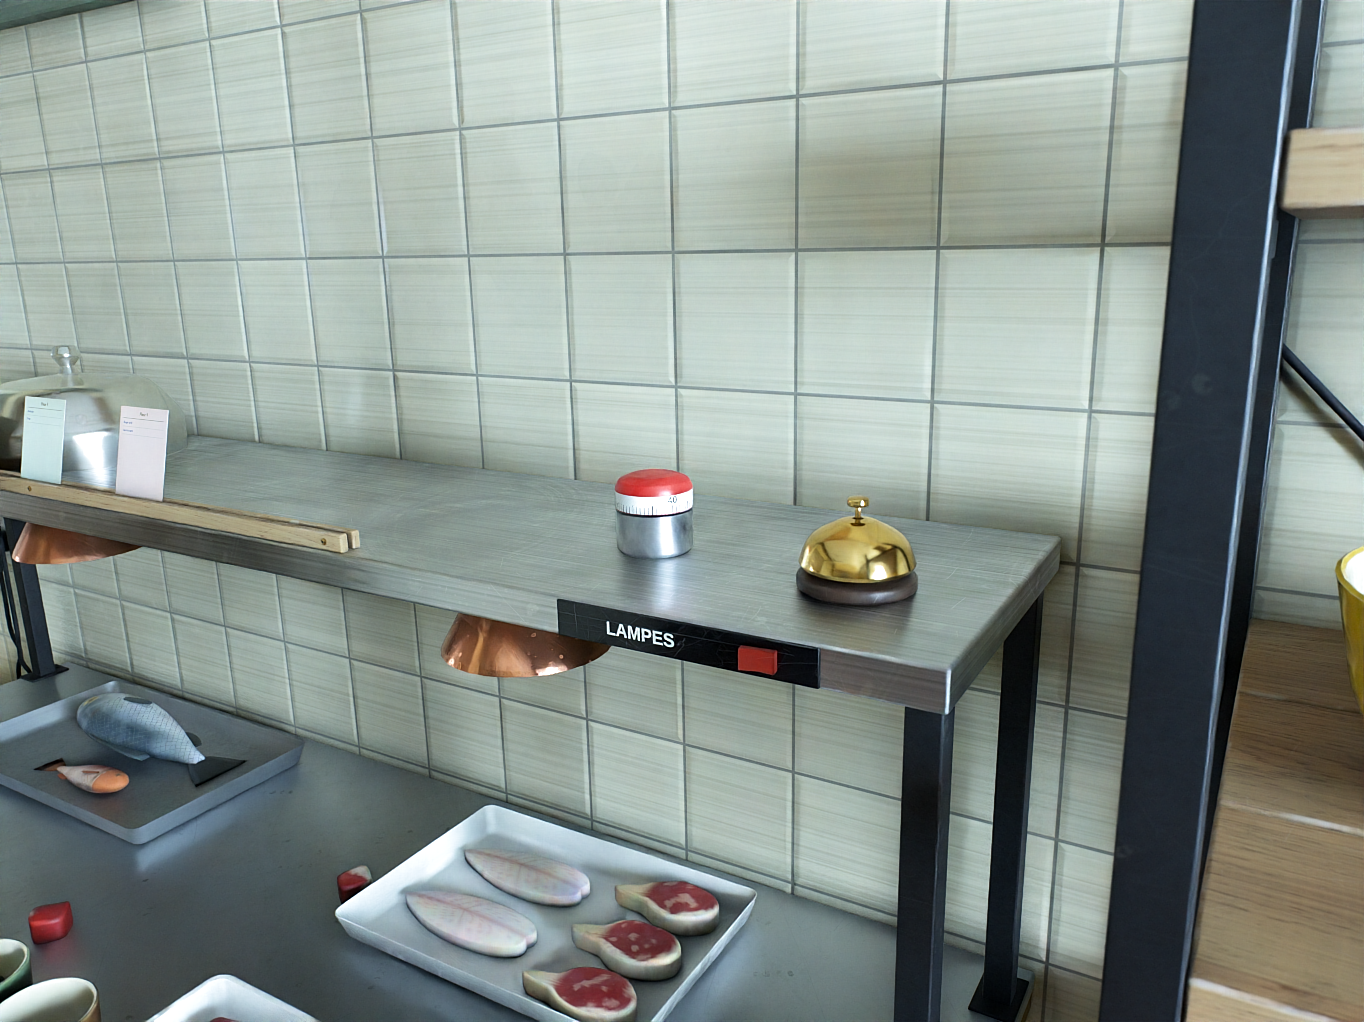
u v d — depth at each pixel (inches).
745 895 41.81
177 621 62.23
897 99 33.93
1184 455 14.46
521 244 42.98
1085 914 37.00
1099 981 37.30
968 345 34.56
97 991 35.74
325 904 43.22
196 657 62.06
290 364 51.91
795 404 38.27
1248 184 13.36
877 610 27.12
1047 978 38.32
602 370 42.33
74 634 68.79
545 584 29.79
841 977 38.28
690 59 37.31
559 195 41.48
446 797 51.43
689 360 40.14
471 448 46.97
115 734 55.72
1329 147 13.00
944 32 32.73
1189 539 14.68
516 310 43.89
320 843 47.68
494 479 43.39
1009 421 34.44
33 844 48.11
